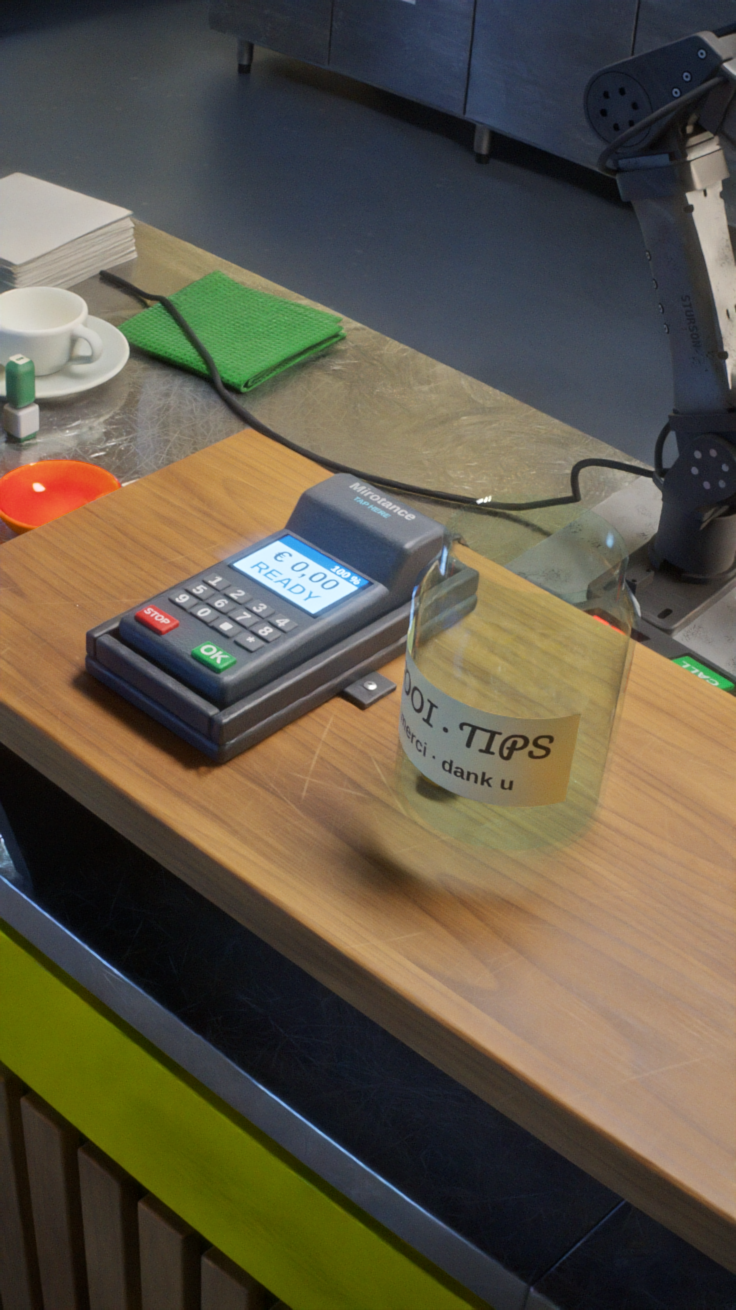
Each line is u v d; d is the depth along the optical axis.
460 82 4.306
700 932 0.807
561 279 3.962
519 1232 0.918
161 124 4.557
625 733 0.916
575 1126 0.722
